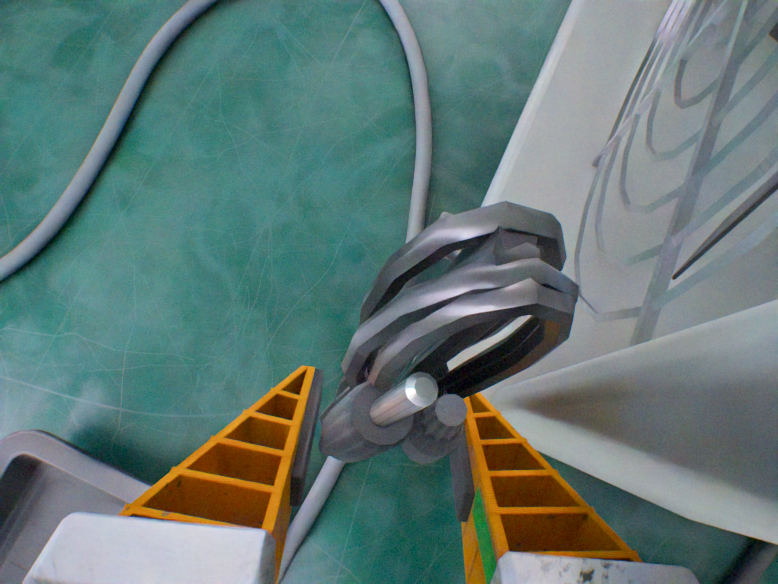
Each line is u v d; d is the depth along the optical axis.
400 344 0.059
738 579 0.190
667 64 0.131
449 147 0.234
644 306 0.079
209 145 0.231
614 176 0.169
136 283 0.215
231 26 0.245
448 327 0.052
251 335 0.212
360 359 0.068
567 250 0.162
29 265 0.216
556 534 0.090
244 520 0.088
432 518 0.198
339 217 0.225
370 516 0.197
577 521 0.089
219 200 0.225
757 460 0.073
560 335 0.058
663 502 0.180
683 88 0.177
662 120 0.174
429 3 0.252
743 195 0.169
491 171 0.232
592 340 0.156
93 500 0.192
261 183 0.227
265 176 0.228
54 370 0.206
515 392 0.128
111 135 0.224
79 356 0.208
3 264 0.209
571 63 0.178
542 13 0.252
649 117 0.127
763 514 0.114
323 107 0.237
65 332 0.210
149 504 0.080
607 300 0.159
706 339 0.054
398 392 0.062
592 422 0.100
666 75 0.126
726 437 0.069
